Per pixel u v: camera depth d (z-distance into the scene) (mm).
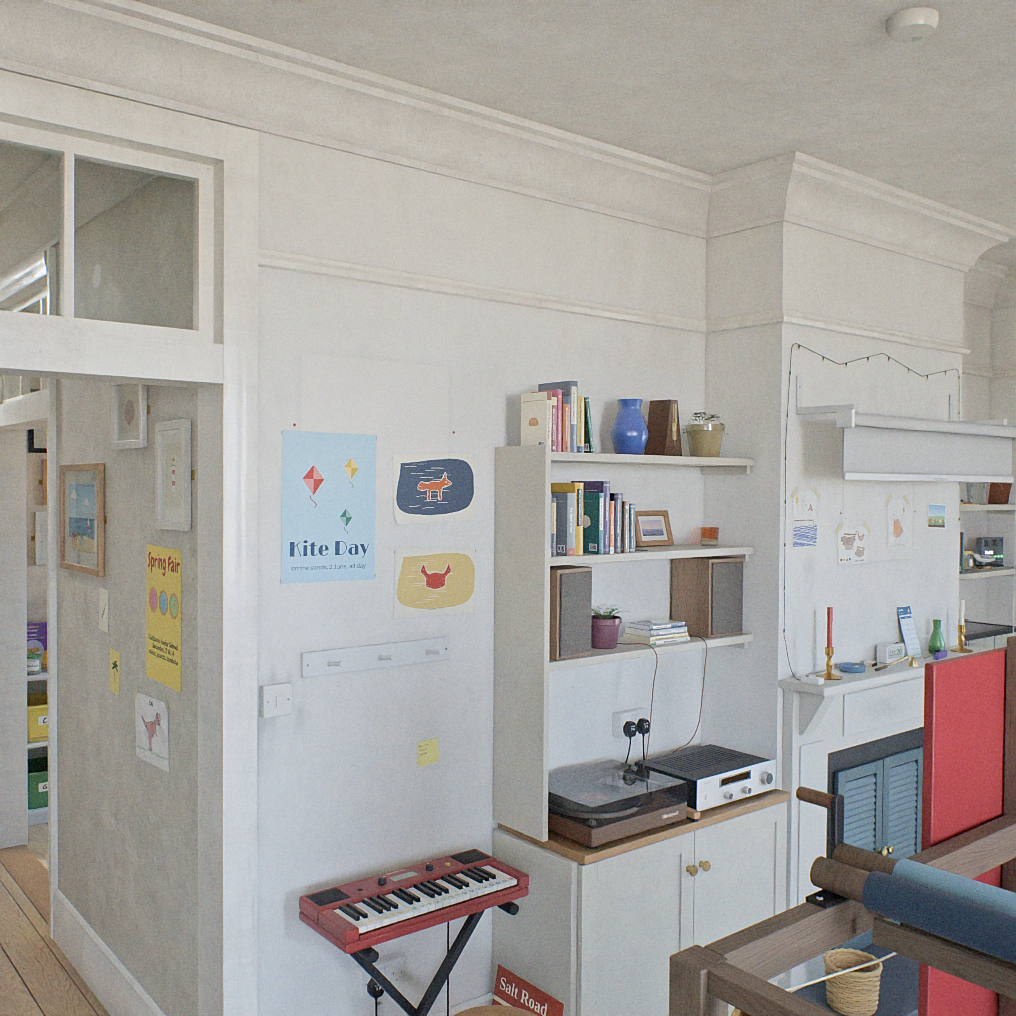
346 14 2356
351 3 2302
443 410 3058
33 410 4207
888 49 2521
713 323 3761
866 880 1108
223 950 2634
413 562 2998
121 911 3384
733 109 2935
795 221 3551
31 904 4323
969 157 3341
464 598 3118
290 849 2764
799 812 3575
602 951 2979
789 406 3571
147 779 3169
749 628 3656
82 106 2360
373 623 2917
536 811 3033
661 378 3662
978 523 5189
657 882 3124
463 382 3103
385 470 2933
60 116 2337
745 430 3665
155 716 3103
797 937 1094
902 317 4033
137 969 3262
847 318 3789
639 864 3060
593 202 3402
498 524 3169
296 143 2734
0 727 4955
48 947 3931
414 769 3017
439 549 3055
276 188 2700
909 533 4098
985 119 2994
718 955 1015
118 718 3390
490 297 3138
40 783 5356
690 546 3619
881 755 3973
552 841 3019
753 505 3639
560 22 2390
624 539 3243
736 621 3595
